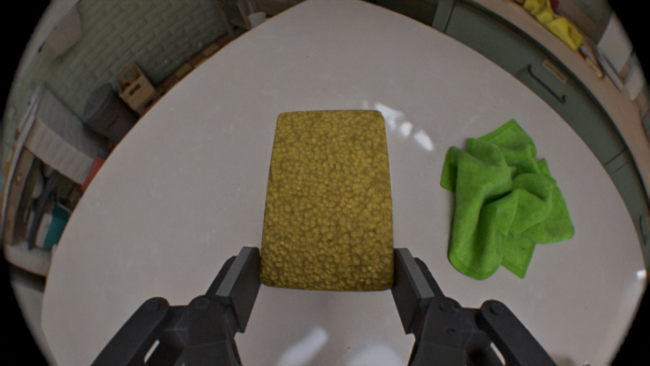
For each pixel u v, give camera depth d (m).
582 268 0.162
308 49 0.310
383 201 0.107
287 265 0.099
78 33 0.563
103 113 0.967
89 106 0.898
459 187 0.195
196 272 0.195
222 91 0.286
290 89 0.277
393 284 0.099
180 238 0.209
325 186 0.111
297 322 0.177
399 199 0.216
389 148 0.237
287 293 0.187
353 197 0.108
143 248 0.205
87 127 1.061
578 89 0.281
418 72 0.283
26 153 0.411
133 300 0.180
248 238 0.208
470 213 0.177
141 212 0.222
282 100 0.270
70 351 0.123
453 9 0.409
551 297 0.159
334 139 0.120
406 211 0.211
